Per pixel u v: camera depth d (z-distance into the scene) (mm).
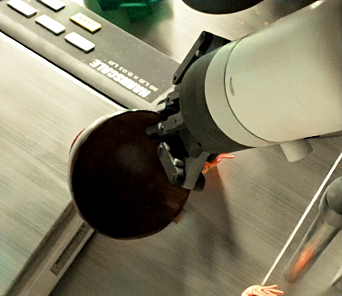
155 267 819
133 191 669
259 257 831
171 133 582
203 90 480
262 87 416
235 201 852
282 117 418
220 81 458
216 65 469
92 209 635
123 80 792
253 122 445
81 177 641
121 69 807
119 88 779
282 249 824
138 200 665
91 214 626
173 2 938
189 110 502
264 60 412
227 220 843
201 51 576
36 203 710
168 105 601
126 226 639
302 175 868
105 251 822
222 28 930
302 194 860
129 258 821
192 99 495
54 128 738
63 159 727
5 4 821
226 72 453
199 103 487
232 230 840
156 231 636
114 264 817
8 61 761
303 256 675
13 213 705
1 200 709
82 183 641
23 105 745
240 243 835
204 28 928
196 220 841
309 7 395
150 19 928
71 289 804
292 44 387
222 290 815
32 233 699
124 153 670
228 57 458
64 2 873
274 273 811
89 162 652
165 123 596
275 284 807
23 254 692
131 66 819
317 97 380
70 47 803
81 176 642
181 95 511
